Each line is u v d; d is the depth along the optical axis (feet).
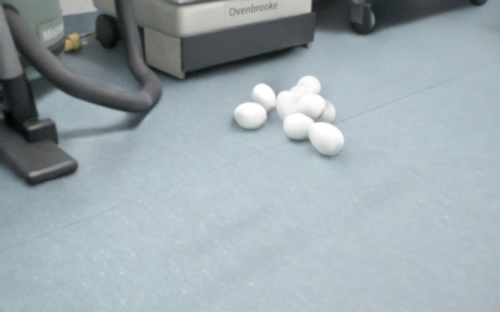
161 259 1.953
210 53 3.609
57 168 2.411
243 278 1.876
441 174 2.600
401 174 2.587
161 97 3.372
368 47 4.557
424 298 1.817
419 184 2.506
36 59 2.559
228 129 2.979
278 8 3.924
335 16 5.558
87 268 1.895
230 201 2.319
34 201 2.266
